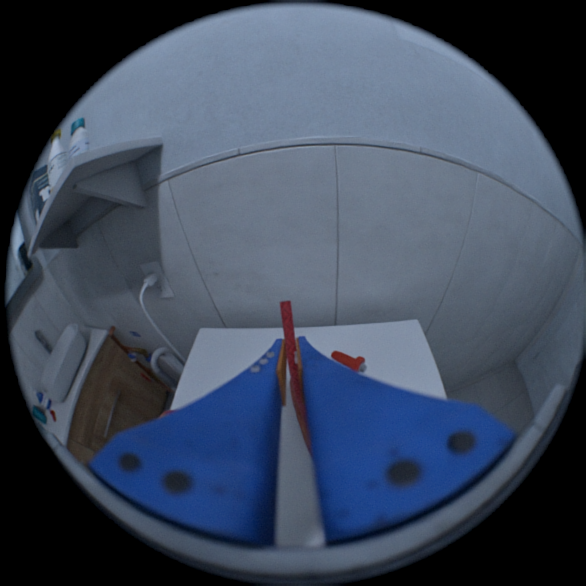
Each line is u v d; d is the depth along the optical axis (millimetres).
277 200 303
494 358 732
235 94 176
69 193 114
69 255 351
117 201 217
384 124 203
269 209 314
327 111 201
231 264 391
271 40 96
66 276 419
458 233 306
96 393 470
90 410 390
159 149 223
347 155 246
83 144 97
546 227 197
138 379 803
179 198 292
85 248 341
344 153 244
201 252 372
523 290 380
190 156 245
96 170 130
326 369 51
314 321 495
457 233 307
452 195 257
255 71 147
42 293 338
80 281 437
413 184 262
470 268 358
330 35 84
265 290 434
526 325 530
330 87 170
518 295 398
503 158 160
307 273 400
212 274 409
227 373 361
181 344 619
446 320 485
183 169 255
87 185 130
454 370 748
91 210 272
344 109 196
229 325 522
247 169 266
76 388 355
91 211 274
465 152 194
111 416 510
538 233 227
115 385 616
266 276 408
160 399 947
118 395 615
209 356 394
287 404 306
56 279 434
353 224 325
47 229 138
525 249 280
